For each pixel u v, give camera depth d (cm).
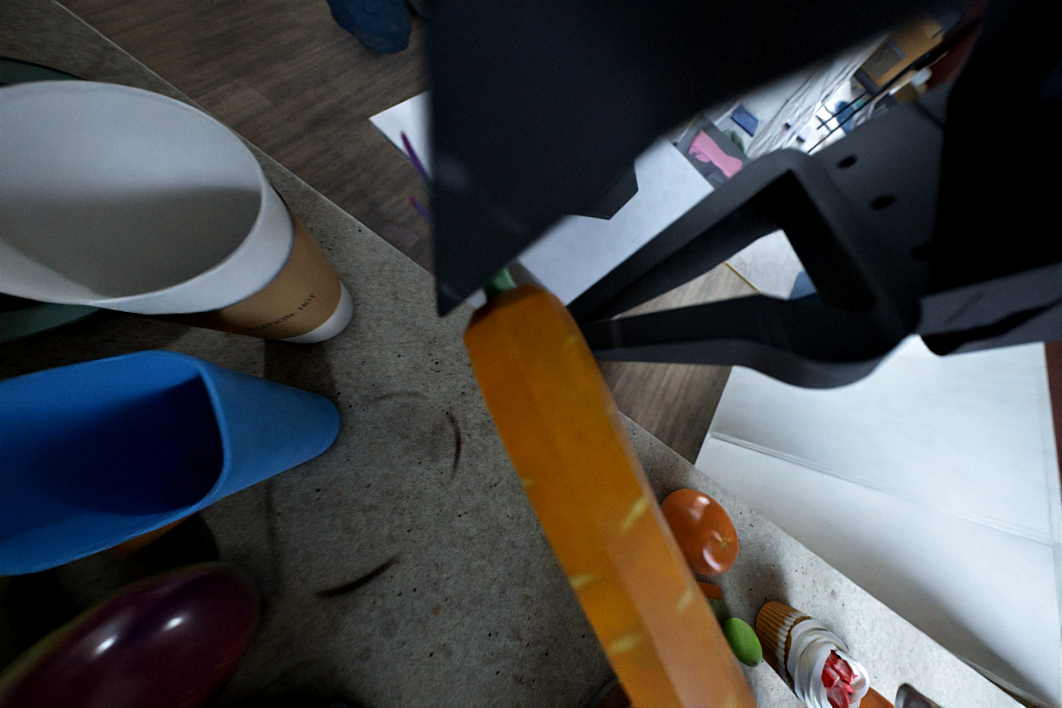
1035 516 62.5
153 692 9.6
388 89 124.9
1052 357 109.5
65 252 9.8
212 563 13.3
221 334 17.1
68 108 9.0
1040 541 60.2
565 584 20.1
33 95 8.5
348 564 16.7
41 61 17.3
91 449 9.7
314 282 13.7
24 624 12.8
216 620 11.5
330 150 111.4
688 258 6.5
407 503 18.2
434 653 17.0
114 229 11.2
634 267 6.8
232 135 9.8
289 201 19.9
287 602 15.5
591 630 20.0
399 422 19.1
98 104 9.2
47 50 17.5
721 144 96.9
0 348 14.3
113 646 9.5
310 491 16.9
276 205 10.6
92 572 13.7
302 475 16.9
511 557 19.4
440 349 20.9
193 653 10.6
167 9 104.1
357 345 19.3
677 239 6.2
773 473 95.4
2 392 7.8
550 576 19.9
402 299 20.8
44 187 9.5
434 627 17.3
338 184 109.5
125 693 9.2
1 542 7.4
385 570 17.2
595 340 6.8
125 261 11.5
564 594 19.9
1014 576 59.5
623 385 129.5
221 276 9.3
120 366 8.8
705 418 139.9
